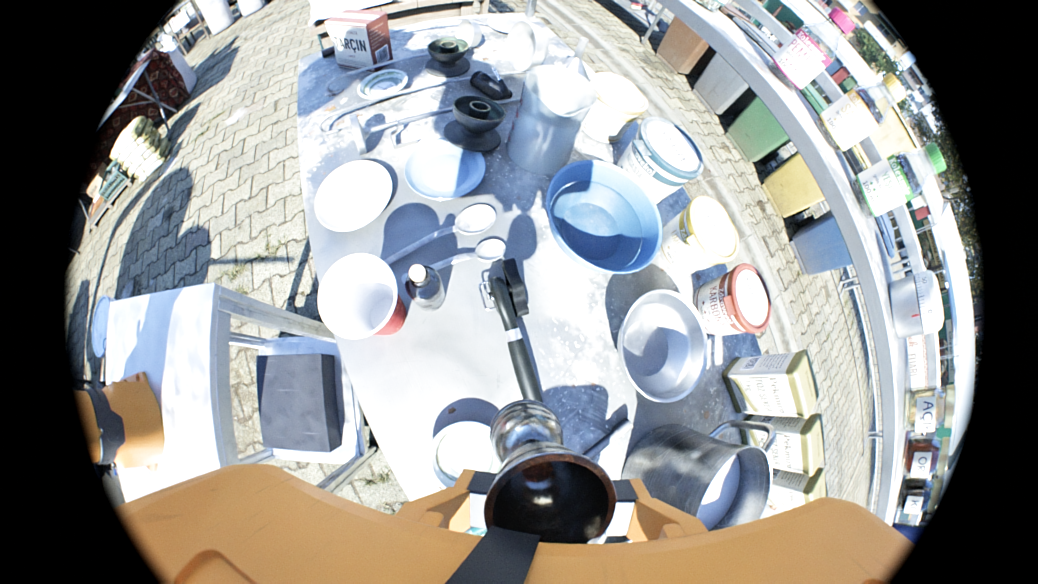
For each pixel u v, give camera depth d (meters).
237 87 1.132
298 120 0.364
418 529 0.053
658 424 0.372
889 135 0.775
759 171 1.917
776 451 0.316
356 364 0.314
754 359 0.370
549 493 0.105
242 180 1.041
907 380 0.134
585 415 0.356
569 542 0.076
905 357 0.137
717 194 1.661
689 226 0.351
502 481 0.074
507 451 0.130
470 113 0.357
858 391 1.759
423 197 0.377
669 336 0.398
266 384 0.707
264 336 0.943
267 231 1.035
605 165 0.369
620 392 0.372
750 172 1.861
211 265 0.922
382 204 0.353
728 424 0.339
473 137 0.390
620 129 0.430
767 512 0.377
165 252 0.834
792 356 0.300
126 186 0.727
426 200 0.377
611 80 0.393
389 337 0.330
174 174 0.908
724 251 0.351
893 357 0.118
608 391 0.369
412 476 0.297
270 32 1.306
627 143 0.482
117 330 0.185
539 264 0.389
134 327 0.206
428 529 0.054
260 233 1.024
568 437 0.345
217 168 1.010
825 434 1.488
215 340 0.277
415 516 0.065
